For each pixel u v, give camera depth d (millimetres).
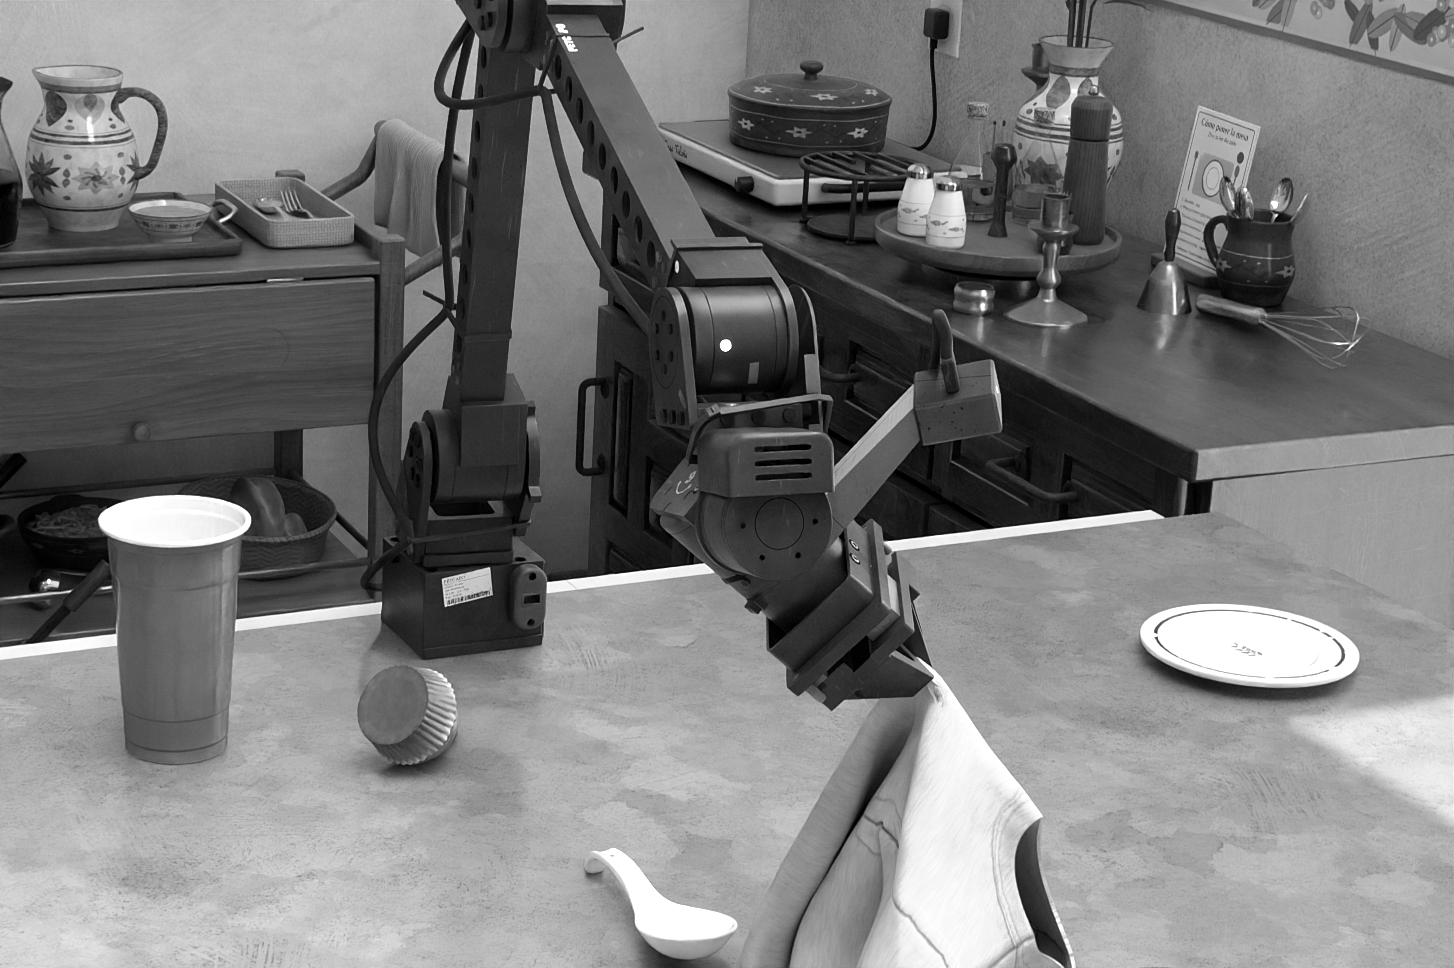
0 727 1900
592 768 1888
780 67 4351
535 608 2076
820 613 1460
